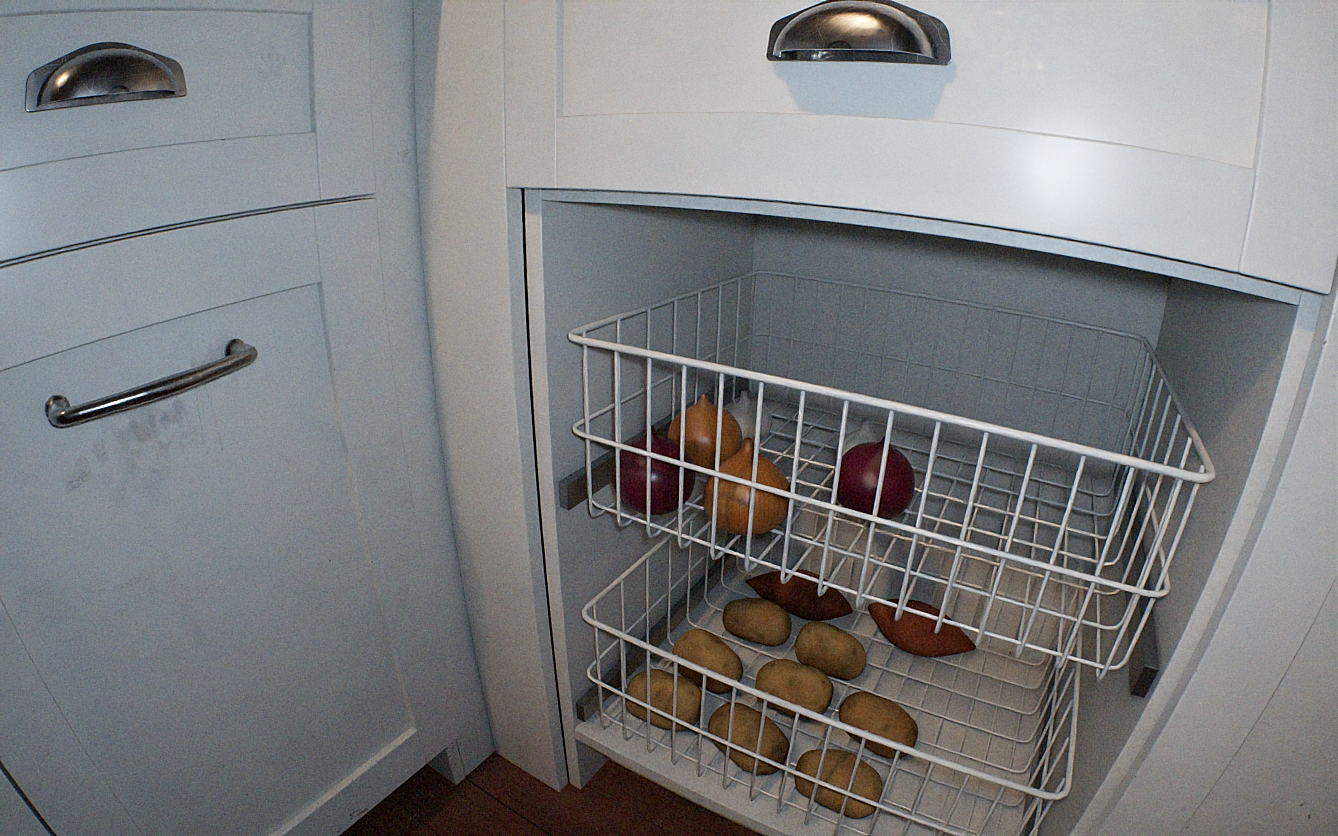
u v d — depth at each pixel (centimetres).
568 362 55.4
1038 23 26.6
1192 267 27.5
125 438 34.3
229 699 43.6
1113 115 26.3
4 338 25.9
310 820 51.1
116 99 28.1
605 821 69.9
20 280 26.1
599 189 42.5
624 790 74.2
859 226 74.3
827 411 80.6
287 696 48.7
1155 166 25.5
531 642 64.2
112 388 32.9
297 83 39.0
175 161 32.7
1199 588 32.3
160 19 29.3
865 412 81.6
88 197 28.5
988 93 29.2
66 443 30.7
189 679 40.3
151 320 33.9
